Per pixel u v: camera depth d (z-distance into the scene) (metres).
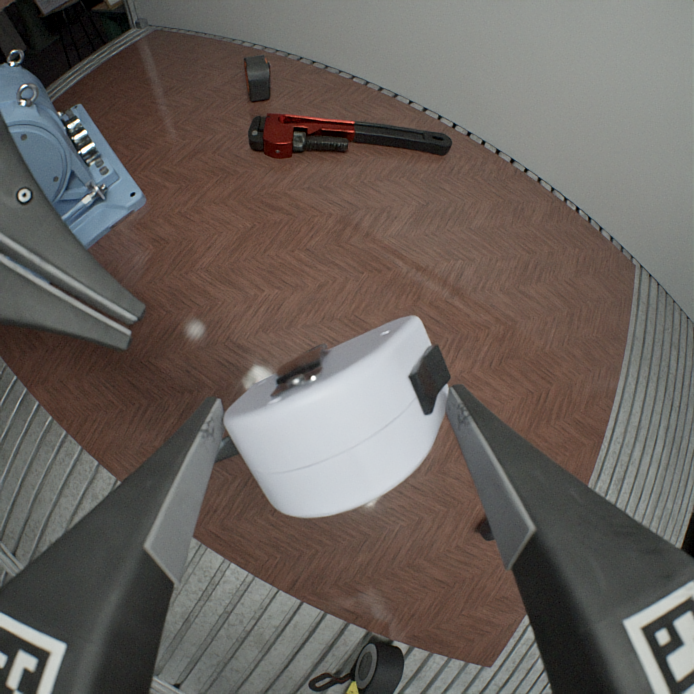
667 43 0.206
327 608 0.349
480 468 0.075
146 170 0.462
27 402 0.356
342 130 0.491
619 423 0.462
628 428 0.463
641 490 0.445
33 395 0.358
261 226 0.459
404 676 0.332
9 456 0.332
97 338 0.064
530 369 0.458
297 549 0.365
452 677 0.336
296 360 0.096
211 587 0.349
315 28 0.500
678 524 0.432
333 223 0.473
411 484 0.400
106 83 0.513
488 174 0.544
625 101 0.331
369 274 0.460
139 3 0.519
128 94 0.507
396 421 0.081
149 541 0.050
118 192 0.424
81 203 0.386
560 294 0.500
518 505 0.056
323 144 0.483
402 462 0.080
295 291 0.441
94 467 0.354
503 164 0.559
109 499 0.058
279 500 0.085
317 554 0.366
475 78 0.462
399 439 0.081
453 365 0.444
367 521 0.383
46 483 0.335
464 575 0.377
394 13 0.411
